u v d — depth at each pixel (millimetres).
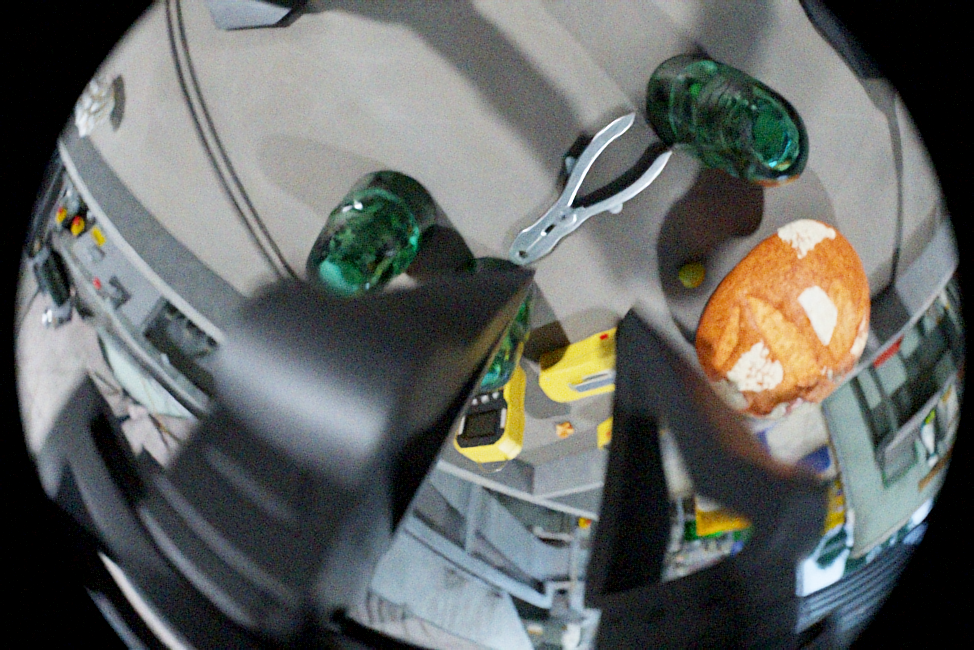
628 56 129
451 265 281
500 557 1349
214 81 127
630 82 143
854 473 608
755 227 196
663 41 112
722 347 226
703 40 99
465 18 123
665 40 111
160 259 242
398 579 956
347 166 213
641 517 56
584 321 312
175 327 777
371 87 163
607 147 184
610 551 52
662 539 54
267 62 131
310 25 114
